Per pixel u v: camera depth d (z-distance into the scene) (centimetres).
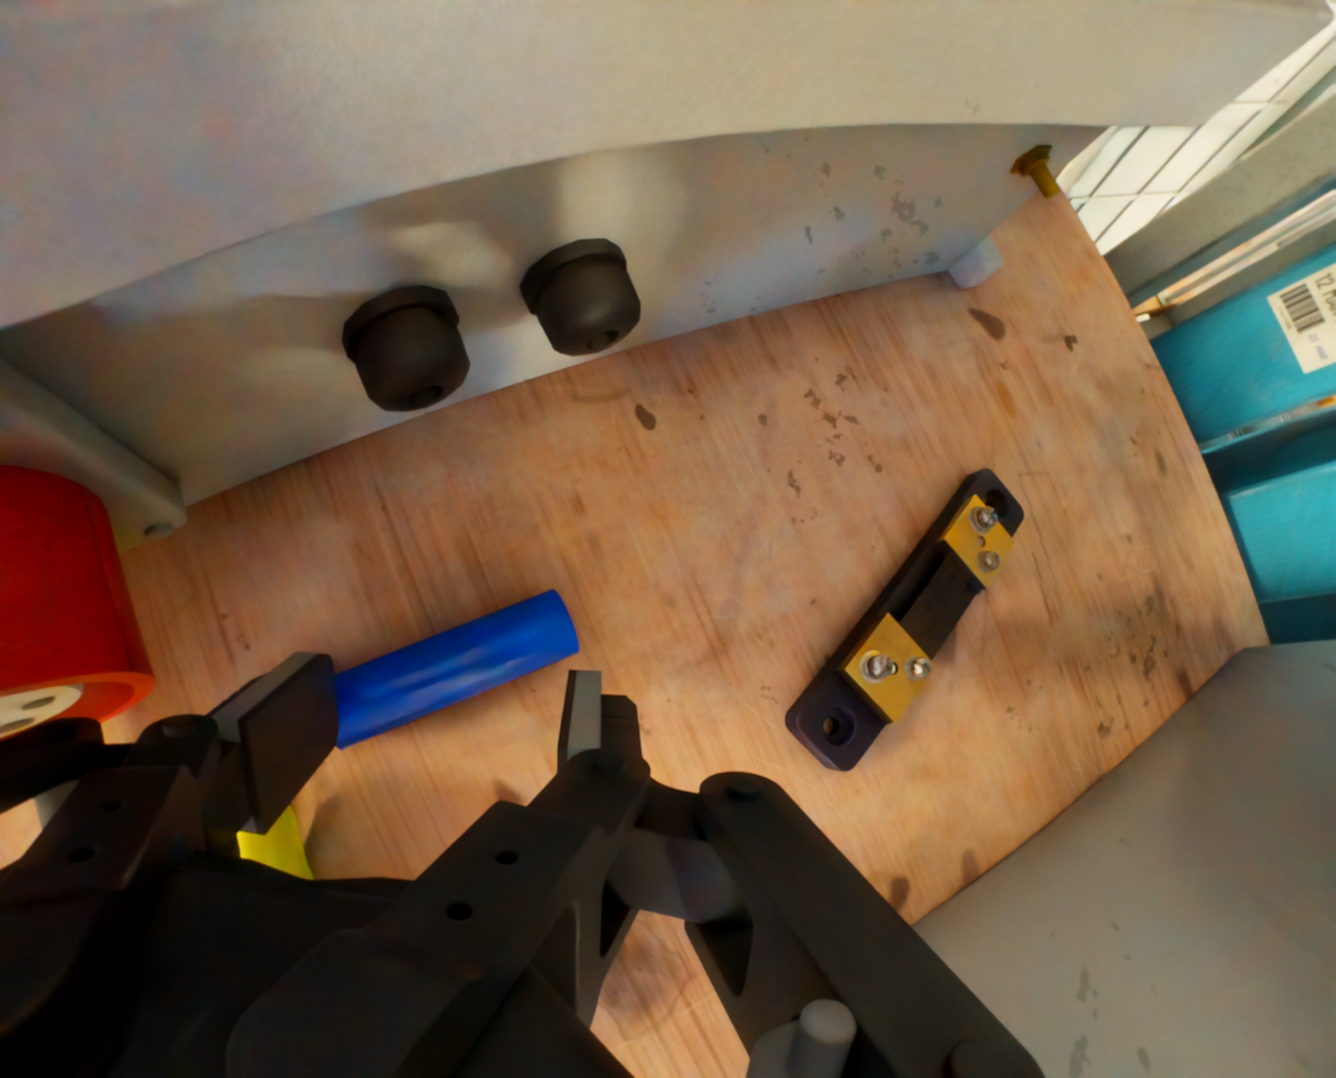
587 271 12.8
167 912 5.1
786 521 20.1
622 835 7.8
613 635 18.1
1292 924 10.9
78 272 5.8
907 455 21.9
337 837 15.2
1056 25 8.5
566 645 16.1
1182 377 30.1
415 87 6.0
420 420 17.8
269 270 9.3
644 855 8.4
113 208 5.4
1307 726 17.0
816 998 5.4
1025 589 22.2
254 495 16.2
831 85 8.6
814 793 18.7
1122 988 11.6
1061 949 13.8
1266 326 25.0
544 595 16.4
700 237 14.7
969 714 20.6
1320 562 26.2
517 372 17.9
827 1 6.8
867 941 5.7
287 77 5.1
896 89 9.2
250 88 5.0
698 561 19.1
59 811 5.4
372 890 6.2
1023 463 23.4
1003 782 20.5
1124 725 22.6
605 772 8.7
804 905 6.3
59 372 8.6
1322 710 17.3
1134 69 10.6
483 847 6.2
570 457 18.7
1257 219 23.2
